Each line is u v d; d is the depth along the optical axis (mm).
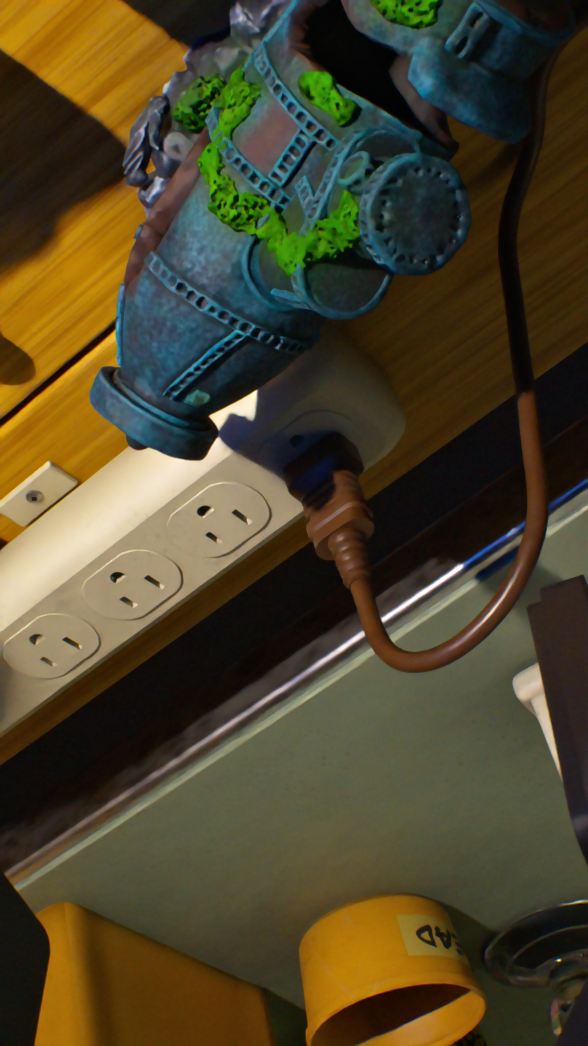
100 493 492
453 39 332
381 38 338
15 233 431
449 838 684
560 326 501
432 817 668
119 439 497
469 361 504
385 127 349
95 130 413
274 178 360
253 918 700
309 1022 682
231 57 383
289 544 550
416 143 354
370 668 580
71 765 679
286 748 607
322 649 581
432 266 339
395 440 481
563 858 722
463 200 339
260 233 365
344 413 466
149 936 693
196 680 651
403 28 335
